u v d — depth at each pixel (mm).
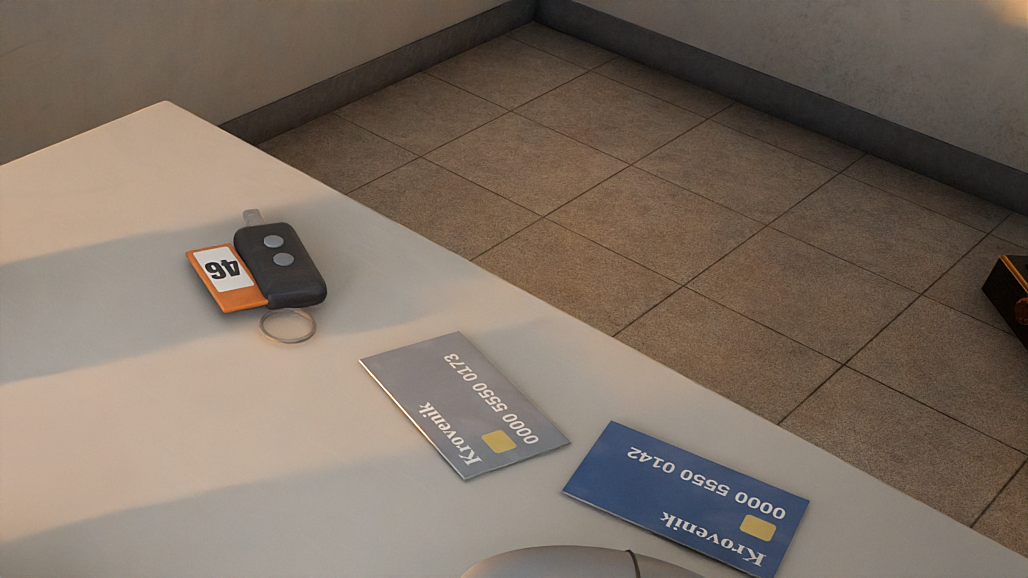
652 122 2704
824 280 2274
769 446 492
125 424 487
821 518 463
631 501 463
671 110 2749
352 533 448
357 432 489
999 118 2424
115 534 443
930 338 2154
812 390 2034
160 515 451
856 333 2156
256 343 528
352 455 479
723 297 2221
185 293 553
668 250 2328
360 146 2573
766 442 494
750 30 2696
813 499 471
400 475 471
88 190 614
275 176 631
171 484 463
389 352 524
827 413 1991
